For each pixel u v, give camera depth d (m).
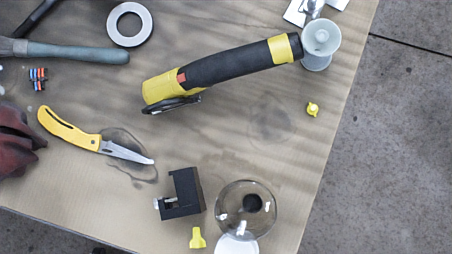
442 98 1.711
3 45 0.918
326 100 0.890
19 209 0.926
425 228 1.691
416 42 1.729
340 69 0.891
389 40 1.749
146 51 0.922
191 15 0.919
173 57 0.918
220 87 0.907
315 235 1.720
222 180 0.897
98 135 0.907
